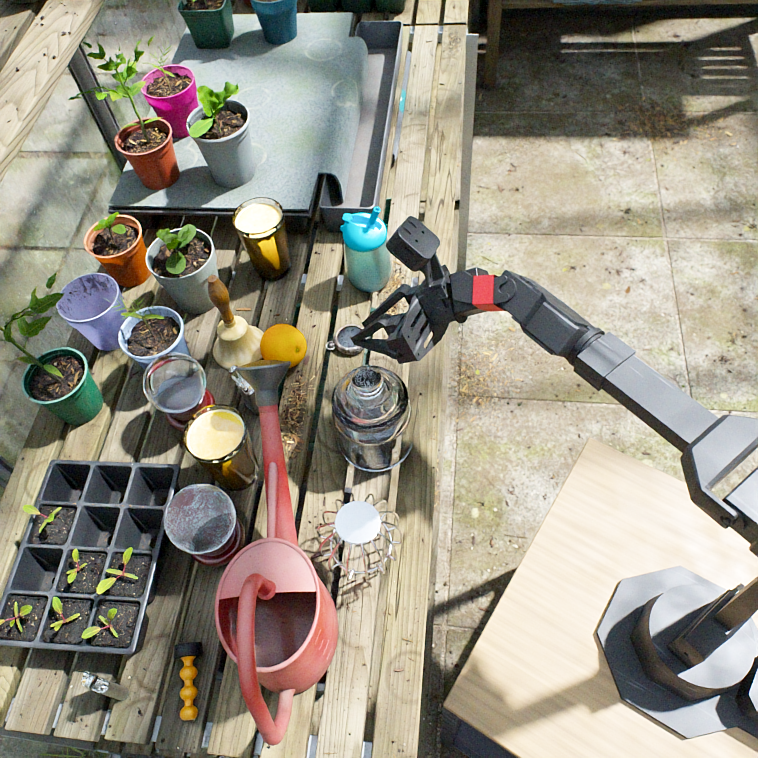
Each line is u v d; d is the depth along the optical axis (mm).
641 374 653
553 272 2071
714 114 2389
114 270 1068
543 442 1773
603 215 2178
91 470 877
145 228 1178
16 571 815
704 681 819
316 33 1329
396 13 1471
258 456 926
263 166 1134
